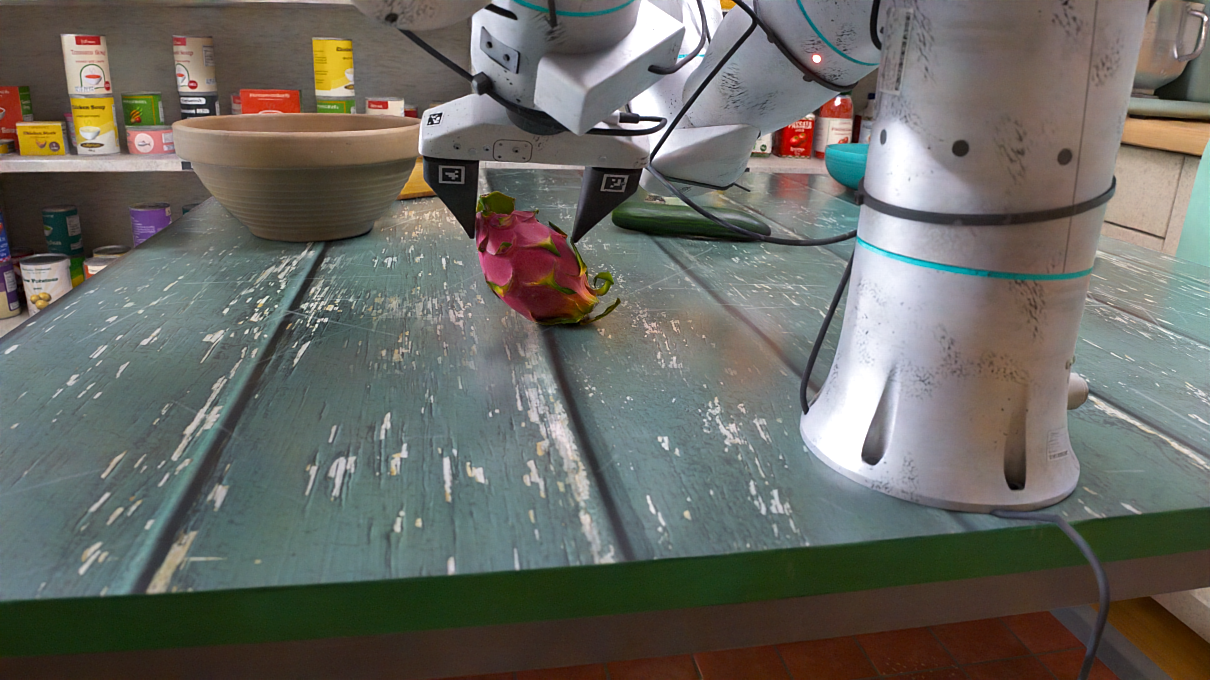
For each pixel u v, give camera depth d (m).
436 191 0.594
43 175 1.695
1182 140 1.225
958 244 0.391
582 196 0.623
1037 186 0.373
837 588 0.390
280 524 0.376
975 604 0.425
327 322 0.652
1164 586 0.452
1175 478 0.453
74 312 0.650
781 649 1.411
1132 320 0.755
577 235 0.661
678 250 0.945
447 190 0.593
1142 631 1.402
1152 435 0.508
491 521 0.387
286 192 0.843
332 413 0.492
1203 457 0.480
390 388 0.532
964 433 0.412
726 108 0.641
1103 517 0.410
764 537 0.383
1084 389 0.482
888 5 0.413
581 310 0.663
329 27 1.711
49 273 1.542
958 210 0.387
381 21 0.378
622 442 0.472
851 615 0.411
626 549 0.370
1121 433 0.509
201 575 0.336
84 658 0.338
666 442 0.475
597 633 0.384
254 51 1.698
